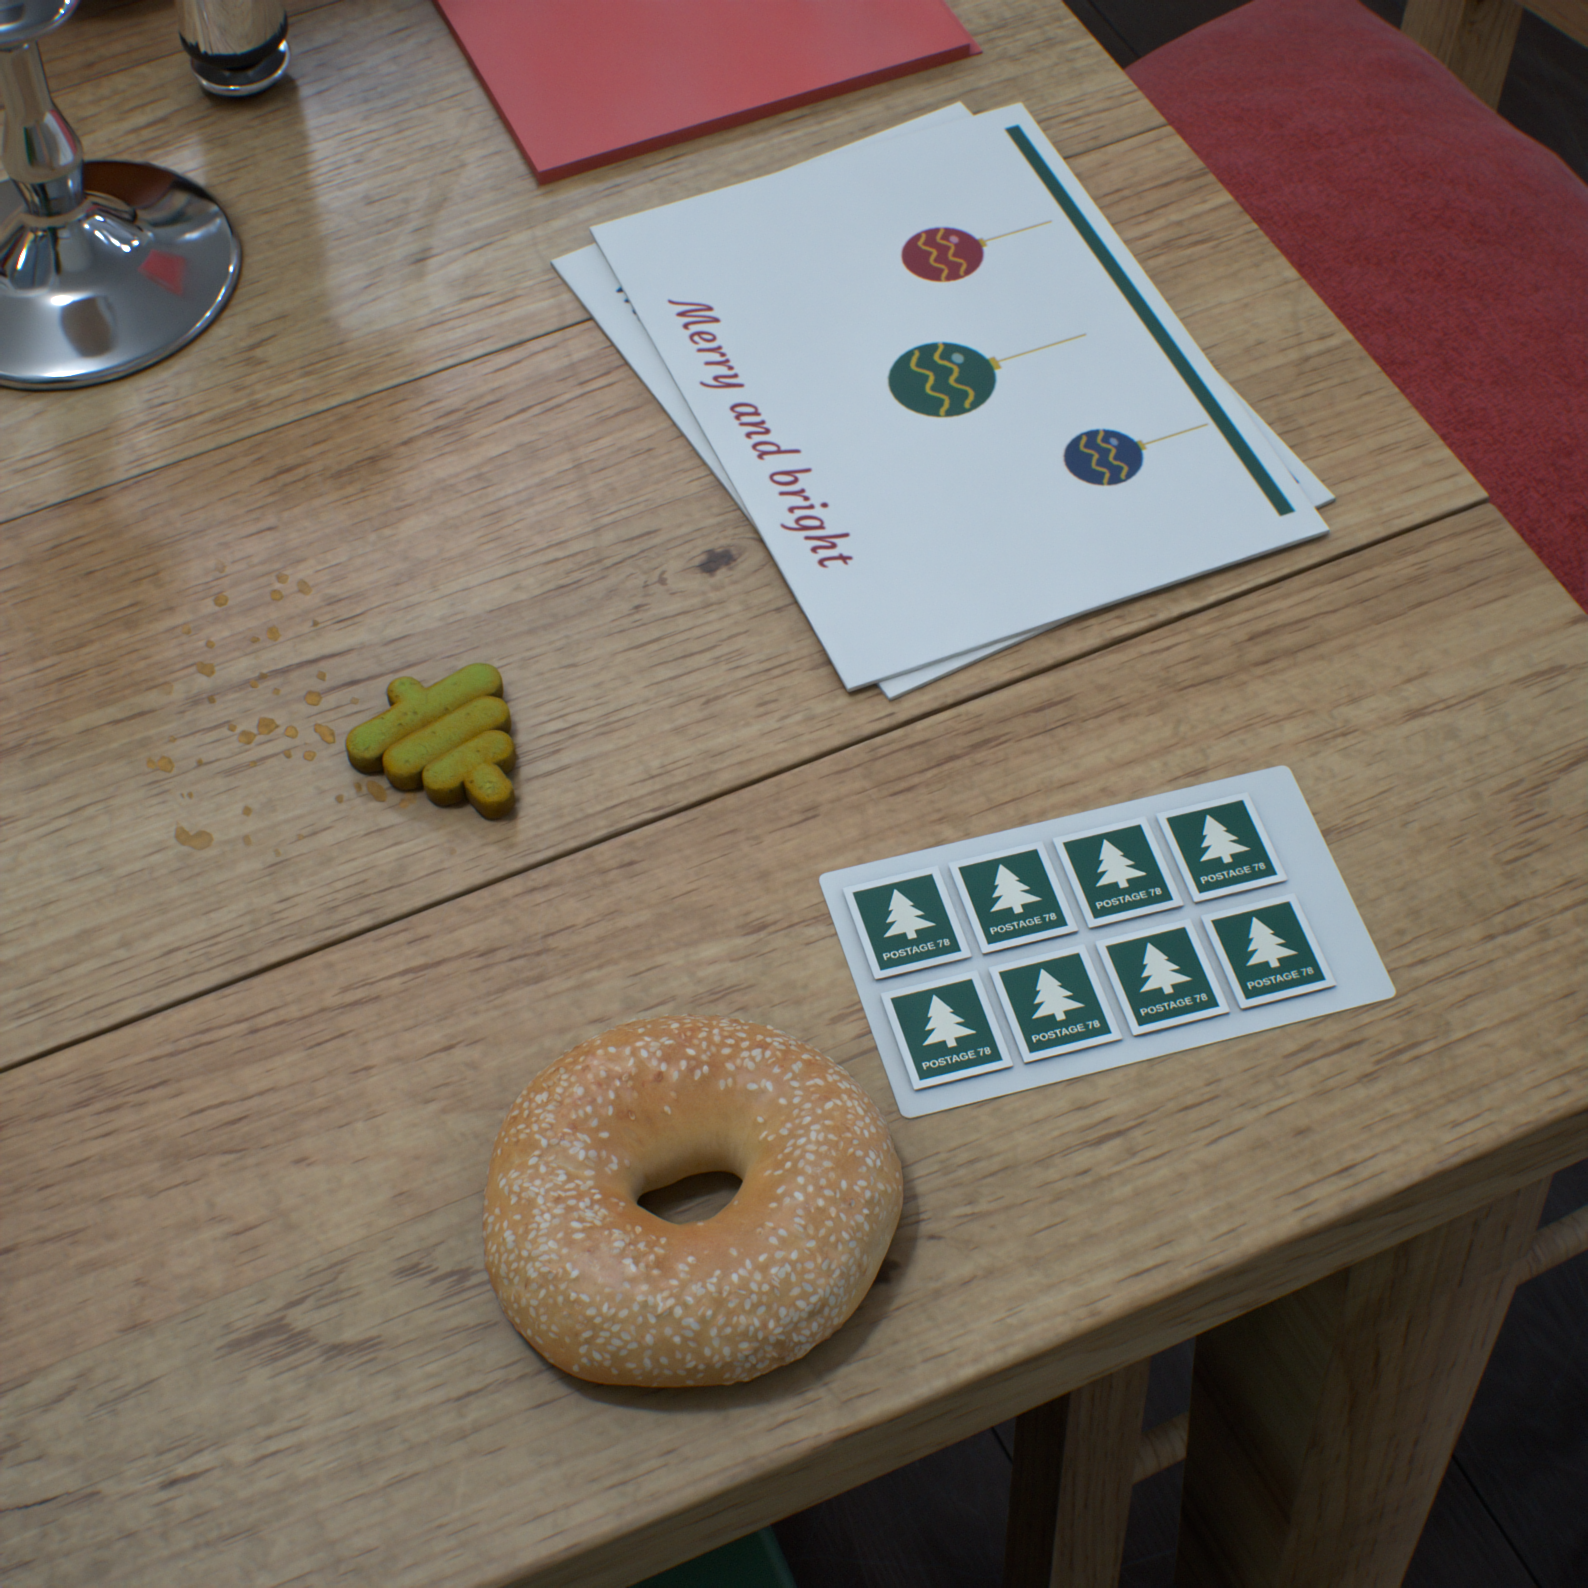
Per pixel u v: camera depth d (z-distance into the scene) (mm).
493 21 898
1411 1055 675
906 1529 1413
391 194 860
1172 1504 1416
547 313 828
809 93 874
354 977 698
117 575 776
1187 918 699
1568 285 1065
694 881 711
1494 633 748
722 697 744
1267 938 693
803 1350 623
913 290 824
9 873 719
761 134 870
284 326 829
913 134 863
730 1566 921
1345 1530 913
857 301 822
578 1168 638
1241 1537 937
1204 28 1198
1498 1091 668
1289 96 1136
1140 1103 670
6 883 717
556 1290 619
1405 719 732
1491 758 724
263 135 878
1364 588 758
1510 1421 1434
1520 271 1068
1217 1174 658
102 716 747
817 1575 1401
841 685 745
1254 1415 877
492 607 764
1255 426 789
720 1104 648
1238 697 738
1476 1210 773
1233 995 686
